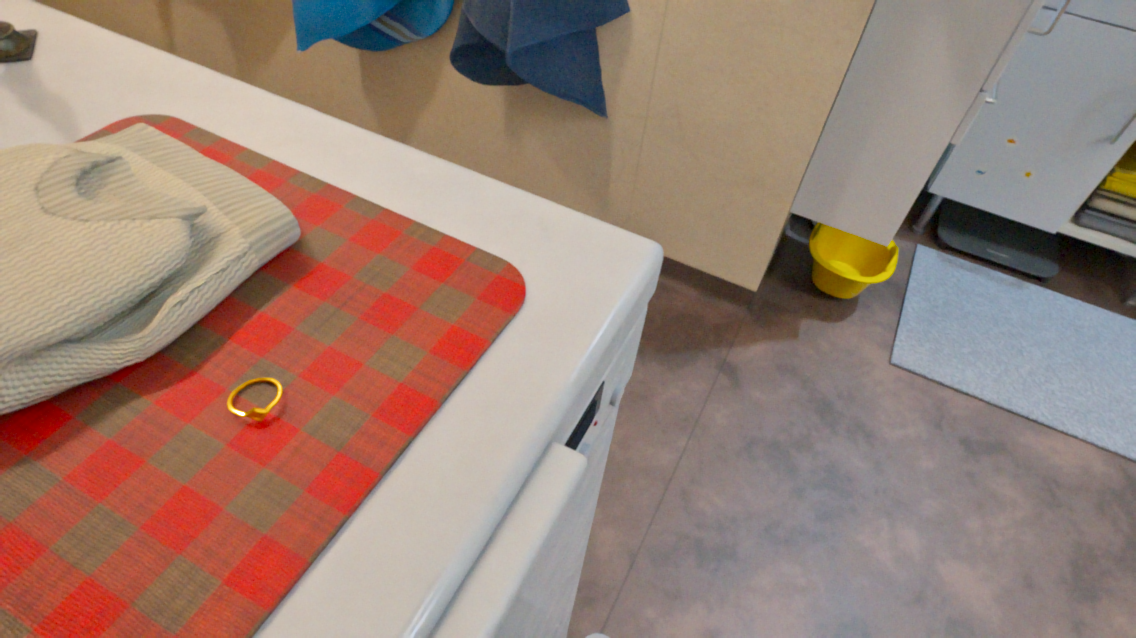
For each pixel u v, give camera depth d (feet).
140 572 0.694
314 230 1.057
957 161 5.064
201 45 5.733
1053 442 4.408
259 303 0.948
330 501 0.763
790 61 3.599
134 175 1.021
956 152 5.023
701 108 4.019
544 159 4.847
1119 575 3.824
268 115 1.263
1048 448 4.372
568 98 4.232
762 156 4.049
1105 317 5.218
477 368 0.914
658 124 4.226
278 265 1.000
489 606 0.734
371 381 0.877
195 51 5.824
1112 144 4.440
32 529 0.713
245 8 5.195
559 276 1.046
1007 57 3.242
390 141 1.244
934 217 5.935
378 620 0.690
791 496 3.974
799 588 3.610
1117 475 4.279
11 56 1.303
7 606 0.662
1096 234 5.060
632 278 1.059
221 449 0.794
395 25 4.571
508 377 0.909
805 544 3.781
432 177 1.182
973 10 3.172
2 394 0.762
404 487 0.789
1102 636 3.582
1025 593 3.703
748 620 3.474
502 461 0.824
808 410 4.405
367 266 1.015
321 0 4.409
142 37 6.031
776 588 3.599
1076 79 4.379
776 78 3.695
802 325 4.914
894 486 4.081
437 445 0.830
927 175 3.791
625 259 1.085
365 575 0.719
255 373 0.869
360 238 1.054
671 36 3.805
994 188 5.073
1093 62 4.278
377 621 0.689
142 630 0.658
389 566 0.727
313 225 1.064
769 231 4.387
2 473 0.751
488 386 0.896
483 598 0.739
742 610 3.506
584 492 1.541
